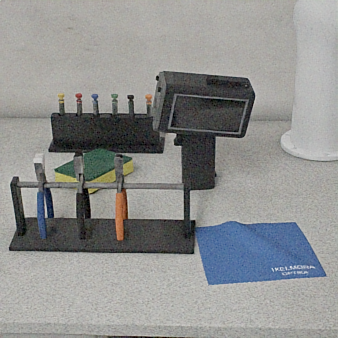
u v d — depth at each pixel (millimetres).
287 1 1408
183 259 1133
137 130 1412
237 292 1066
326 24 1253
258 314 1025
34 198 1286
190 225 1177
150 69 1494
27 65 1501
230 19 1431
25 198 1286
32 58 1493
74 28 1455
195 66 1486
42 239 1169
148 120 1399
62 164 1386
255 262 1124
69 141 1431
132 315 1026
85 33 1460
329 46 1276
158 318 1021
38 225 1141
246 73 1489
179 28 1446
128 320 1018
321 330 1003
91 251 1149
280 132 1485
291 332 1008
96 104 1393
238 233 1182
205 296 1059
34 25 1455
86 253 1149
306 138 1387
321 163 1378
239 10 1421
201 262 1127
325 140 1378
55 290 1074
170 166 1375
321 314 1024
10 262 1132
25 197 1289
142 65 1490
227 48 1463
